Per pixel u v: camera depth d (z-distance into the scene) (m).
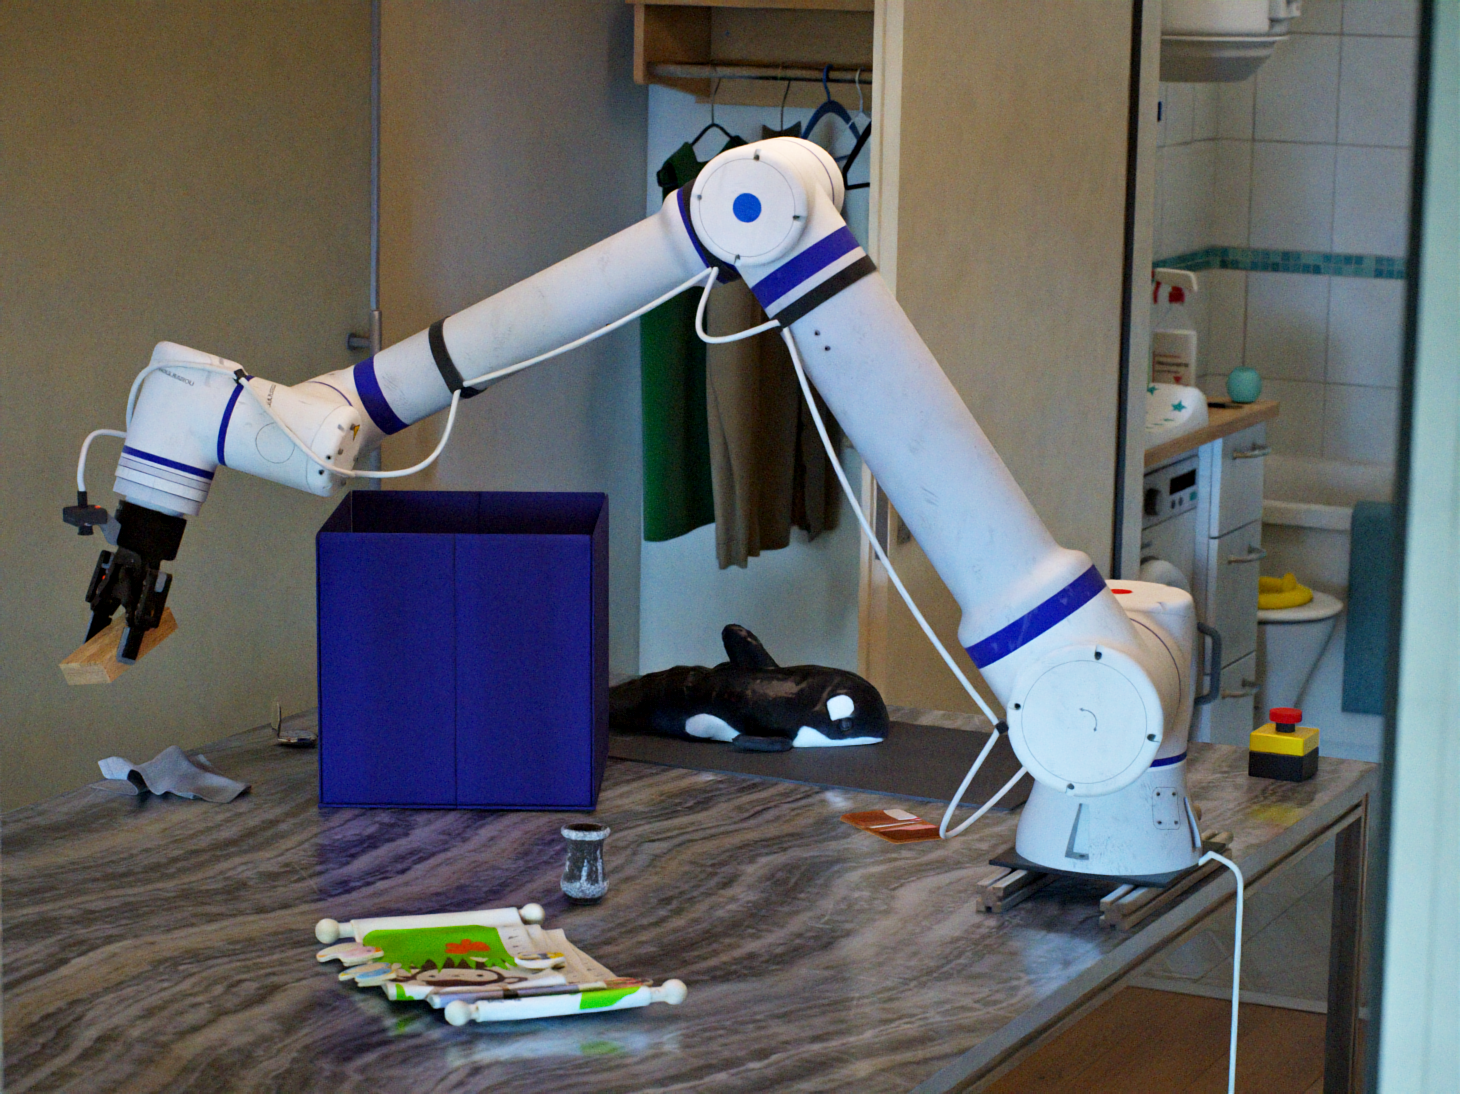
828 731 4.624
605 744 4.511
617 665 6.720
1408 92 8.594
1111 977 3.805
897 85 5.403
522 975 3.600
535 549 4.241
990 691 5.922
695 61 6.489
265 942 3.737
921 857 4.126
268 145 5.414
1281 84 8.717
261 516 5.488
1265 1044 6.170
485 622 4.256
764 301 3.775
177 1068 3.329
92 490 5.086
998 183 5.756
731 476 6.153
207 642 5.385
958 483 3.742
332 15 5.542
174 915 3.828
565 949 3.699
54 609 5.030
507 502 4.551
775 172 3.711
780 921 3.854
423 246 5.945
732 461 6.114
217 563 5.390
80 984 3.579
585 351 6.493
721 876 4.028
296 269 5.514
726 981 3.635
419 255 5.936
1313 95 8.689
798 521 6.459
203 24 5.231
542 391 6.360
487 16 6.067
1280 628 7.637
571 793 4.288
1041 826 3.964
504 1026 3.474
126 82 5.072
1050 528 6.086
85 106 4.990
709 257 3.900
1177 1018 6.305
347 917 3.835
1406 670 1.824
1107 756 3.725
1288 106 8.717
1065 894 3.983
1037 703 3.731
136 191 5.118
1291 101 8.713
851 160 6.003
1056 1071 6.003
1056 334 6.029
